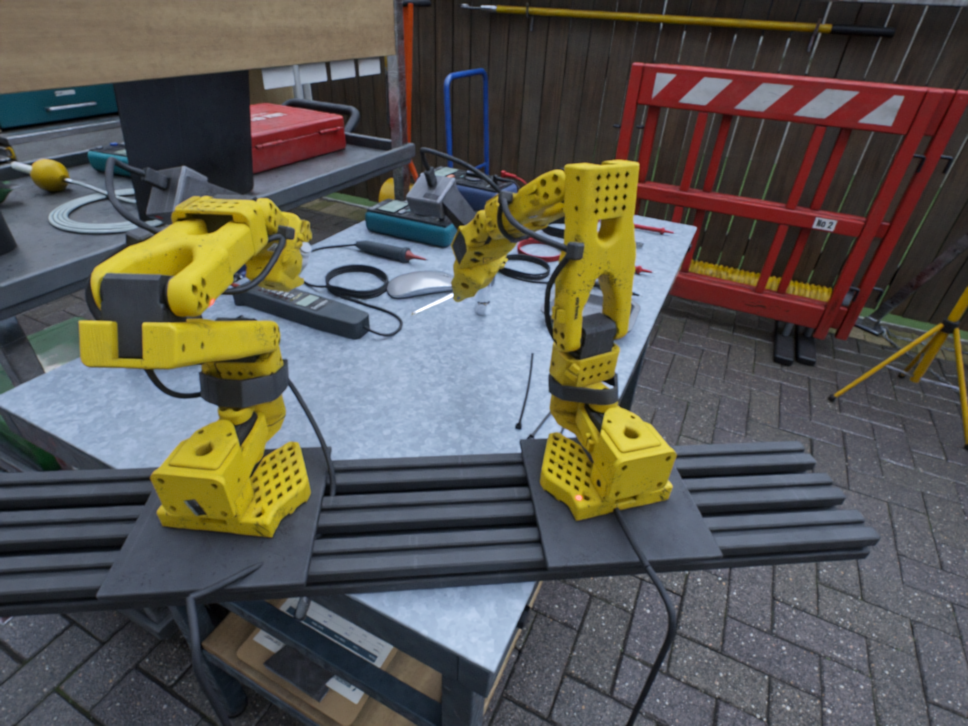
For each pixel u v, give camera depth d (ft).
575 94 8.455
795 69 7.077
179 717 3.352
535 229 1.619
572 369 1.396
